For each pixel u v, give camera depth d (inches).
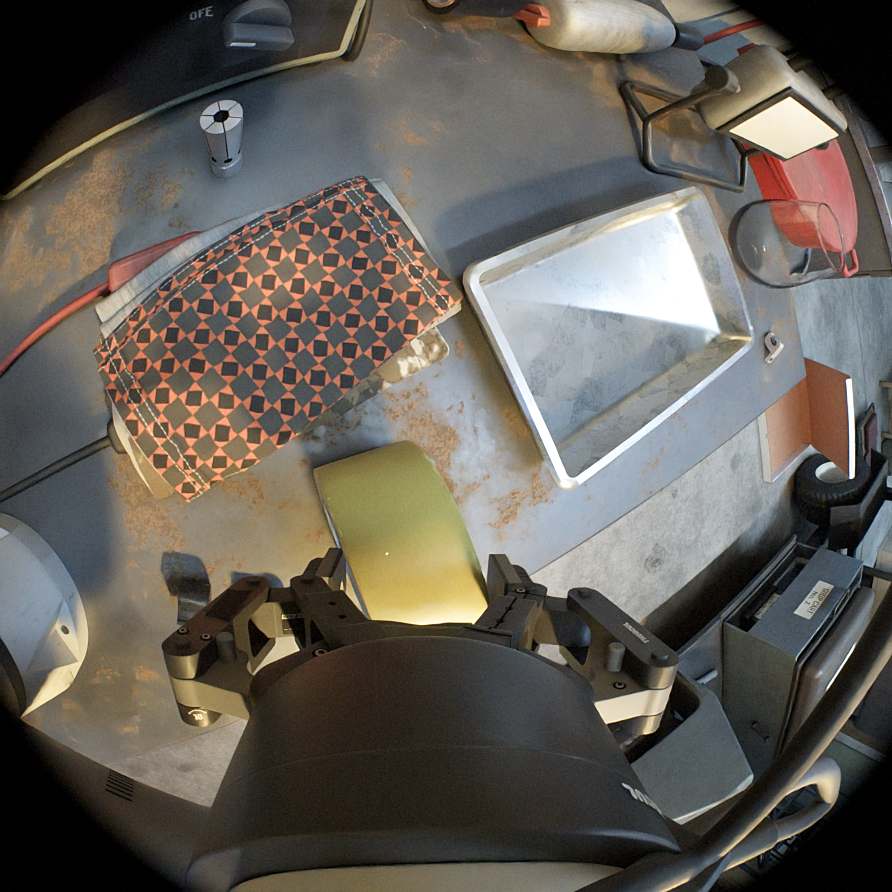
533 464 12.46
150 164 7.58
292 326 9.01
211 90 7.12
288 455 10.07
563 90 11.16
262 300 8.62
